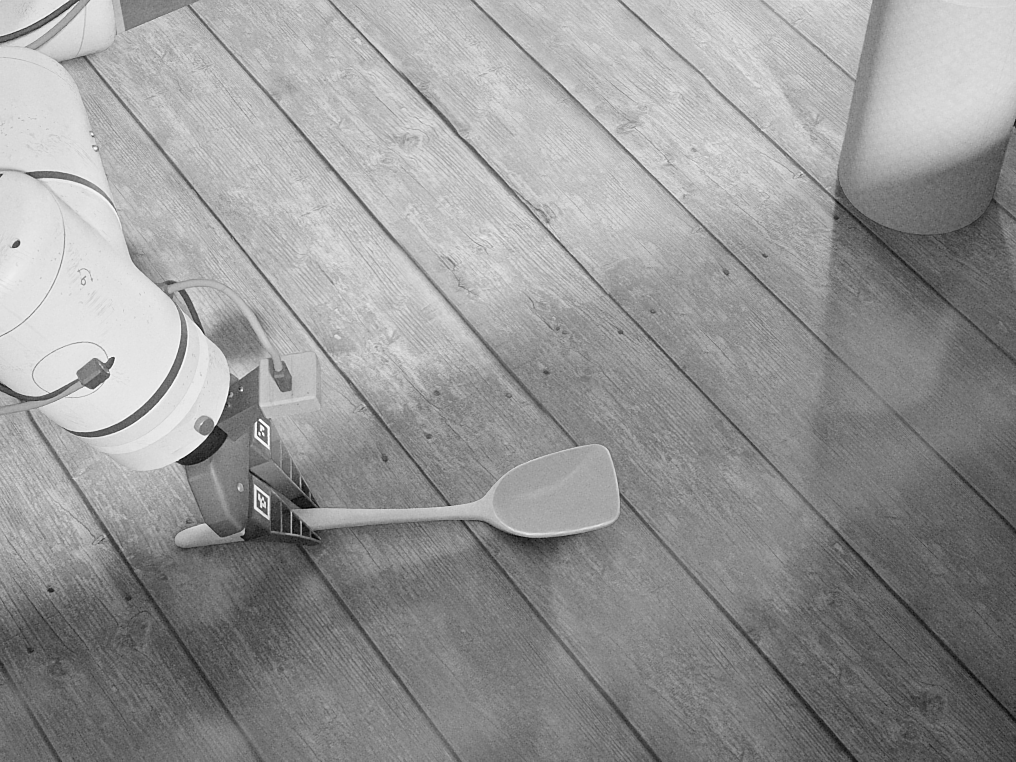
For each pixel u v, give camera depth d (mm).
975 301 1473
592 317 1459
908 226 1511
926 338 1449
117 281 1087
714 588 1309
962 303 1471
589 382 1419
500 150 1569
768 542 1333
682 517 1345
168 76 1619
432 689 1259
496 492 1344
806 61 1639
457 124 1587
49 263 1039
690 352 1438
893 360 1436
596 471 1343
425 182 1545
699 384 1419
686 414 1402
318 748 1231
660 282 1481
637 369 1428
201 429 1142
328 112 1594
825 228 1519
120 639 1279
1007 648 1282
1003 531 1341
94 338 1076
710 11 1678
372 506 1348
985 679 1268
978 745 1237
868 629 1290
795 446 1385
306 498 1320
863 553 1328
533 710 1250
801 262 1496
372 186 1542
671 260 1496
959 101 1405
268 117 1590
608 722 1245
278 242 1503
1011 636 1288
